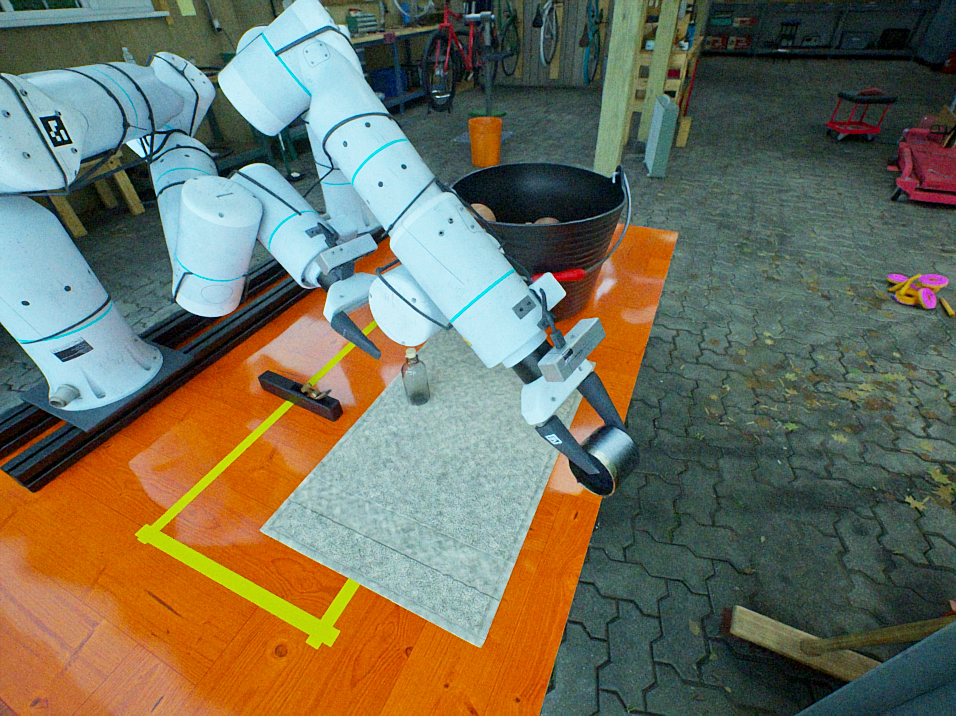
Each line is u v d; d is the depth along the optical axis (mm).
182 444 683
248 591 510
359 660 454
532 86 7322
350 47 620
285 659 457
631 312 910
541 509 577
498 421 691
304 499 597
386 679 441
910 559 1278
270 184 682
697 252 2734
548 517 568
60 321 617
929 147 3603
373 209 631
